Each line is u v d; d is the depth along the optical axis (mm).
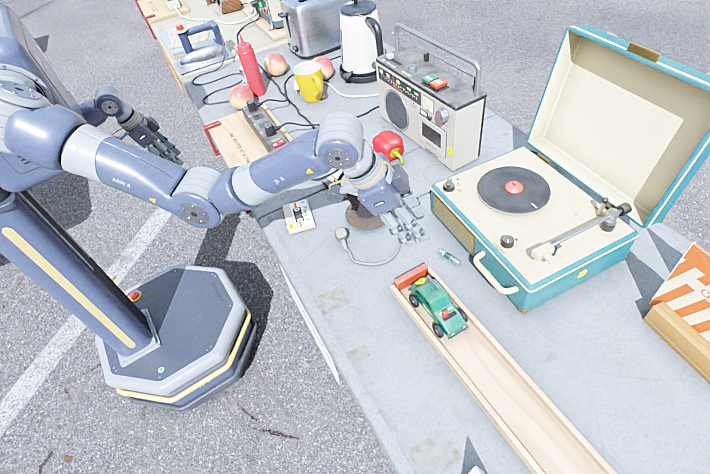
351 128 610
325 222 1024
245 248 2011
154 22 2065
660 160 773
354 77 1440
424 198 1044
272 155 670
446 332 762
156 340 1408
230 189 715
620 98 809
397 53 1162
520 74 2810
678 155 743
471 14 3529
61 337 1779
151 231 2157
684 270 685
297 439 1409
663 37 2947
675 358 721
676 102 723
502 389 709
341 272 918
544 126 982
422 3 3794
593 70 843
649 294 807
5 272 2069
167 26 2011
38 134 676
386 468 1324
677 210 1897
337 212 1043
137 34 4009
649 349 736
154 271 1973
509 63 2921
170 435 1459
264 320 1733
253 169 689
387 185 674
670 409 669
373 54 1400
